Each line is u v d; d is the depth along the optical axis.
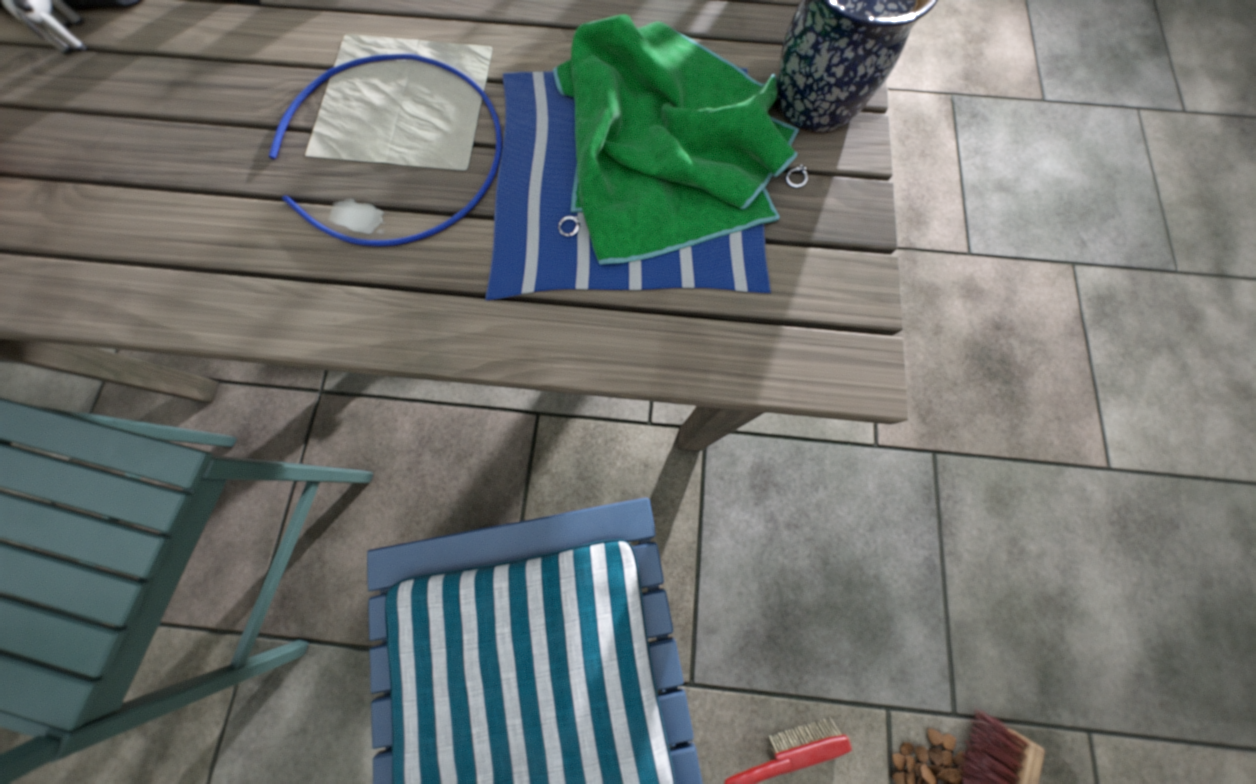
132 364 0.939
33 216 0.413
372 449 1.094
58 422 0.651
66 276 0.397
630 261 0.397
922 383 1.135
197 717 0.948
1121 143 1.325
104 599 0.589
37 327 0.384
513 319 0.385
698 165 0.388
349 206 0.414
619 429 1.106
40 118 0.442
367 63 0.458
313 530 1.045
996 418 1.111
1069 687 0.959
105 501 0.622
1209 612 0.996
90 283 0.395
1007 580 1.014
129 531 0.612
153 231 0.408
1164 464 1.081
